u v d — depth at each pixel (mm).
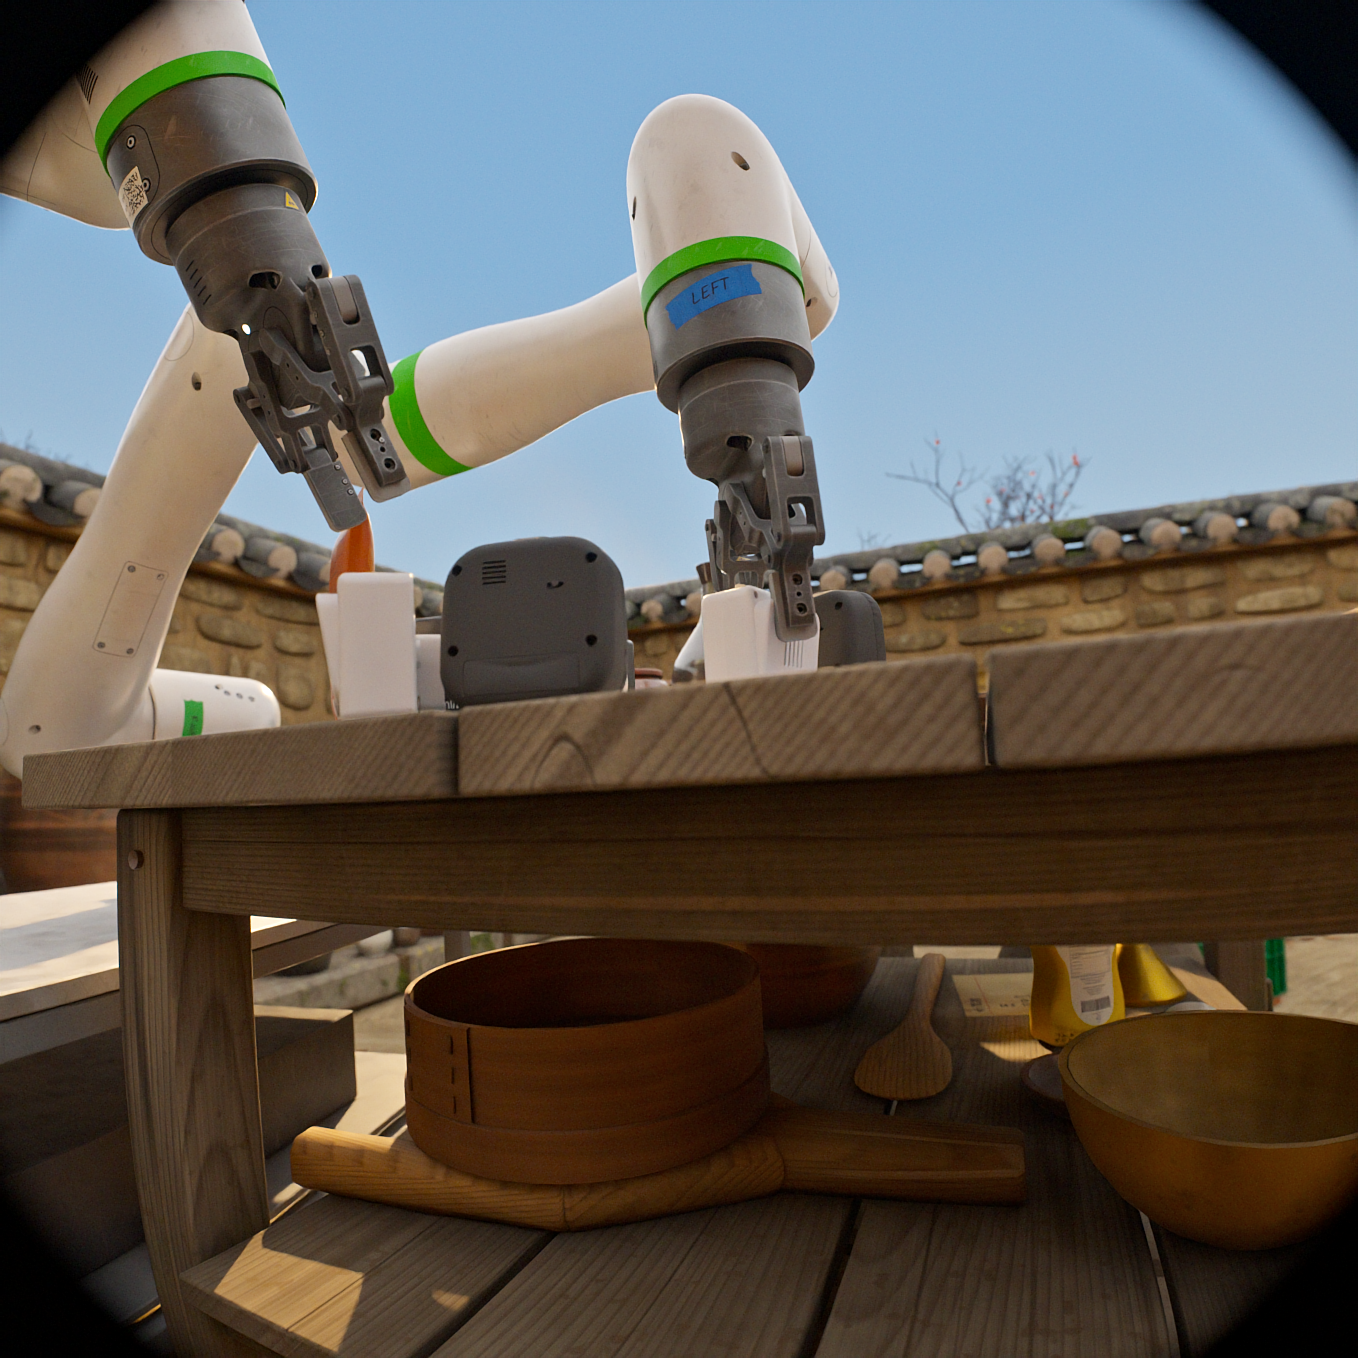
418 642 366
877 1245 385
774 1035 753
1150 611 3083
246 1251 382
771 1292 351
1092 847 237
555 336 624
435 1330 326
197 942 414
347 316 337
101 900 738
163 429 571
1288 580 2887
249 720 820
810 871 272
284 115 345
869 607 473
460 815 336
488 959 626
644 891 297
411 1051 461
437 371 660
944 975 927
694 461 441
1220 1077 436
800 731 226
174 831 410
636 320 586
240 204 329
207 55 303
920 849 258
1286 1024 423
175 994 396
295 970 1784
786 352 425
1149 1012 709
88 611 608
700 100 424
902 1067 616
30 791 395
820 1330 532
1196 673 182
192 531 631
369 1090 829
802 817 275
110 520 593
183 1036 396
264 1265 370
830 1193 438
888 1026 754
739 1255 386
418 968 2106
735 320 407
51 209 407
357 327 341
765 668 395
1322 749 212
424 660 368
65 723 633
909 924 257
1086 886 236
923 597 3487
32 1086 546
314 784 292
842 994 773
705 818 290
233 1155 411
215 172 314
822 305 564
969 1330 306
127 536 598
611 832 305
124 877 419
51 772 386
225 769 315
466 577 348
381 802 356
